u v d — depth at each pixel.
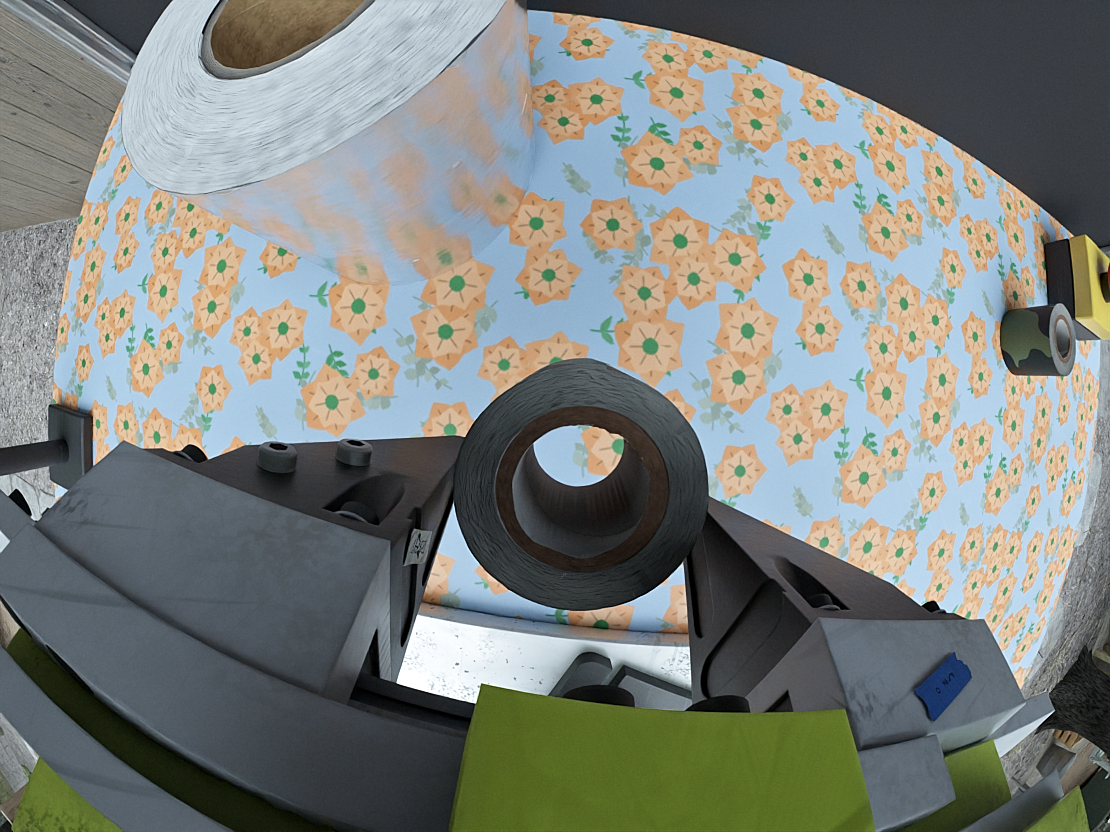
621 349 0.233
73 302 0.226
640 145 0.227
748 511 0.237
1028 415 0.237
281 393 0.232
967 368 0.235
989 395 0.236
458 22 0.091
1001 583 0.244
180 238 0.226
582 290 0.231
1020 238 0.230
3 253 0.999
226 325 0.230
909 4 0.128
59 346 0.228
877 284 0.232
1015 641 0.248
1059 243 0.210
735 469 0.236
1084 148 0.131
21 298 1.016
